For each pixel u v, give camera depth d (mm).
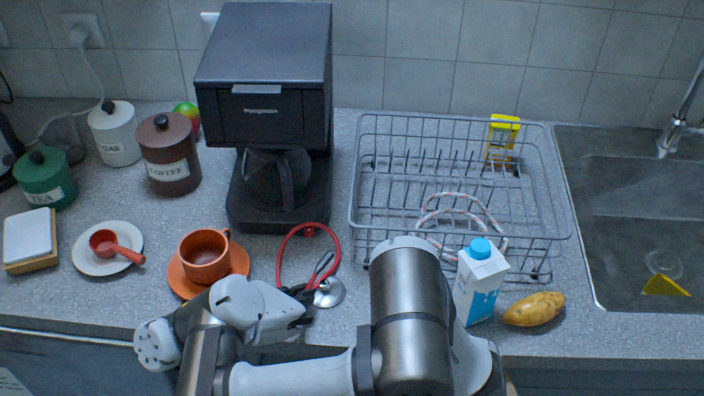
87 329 938
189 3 1173
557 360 906
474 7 1141
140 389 1088
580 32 1159
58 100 1358
